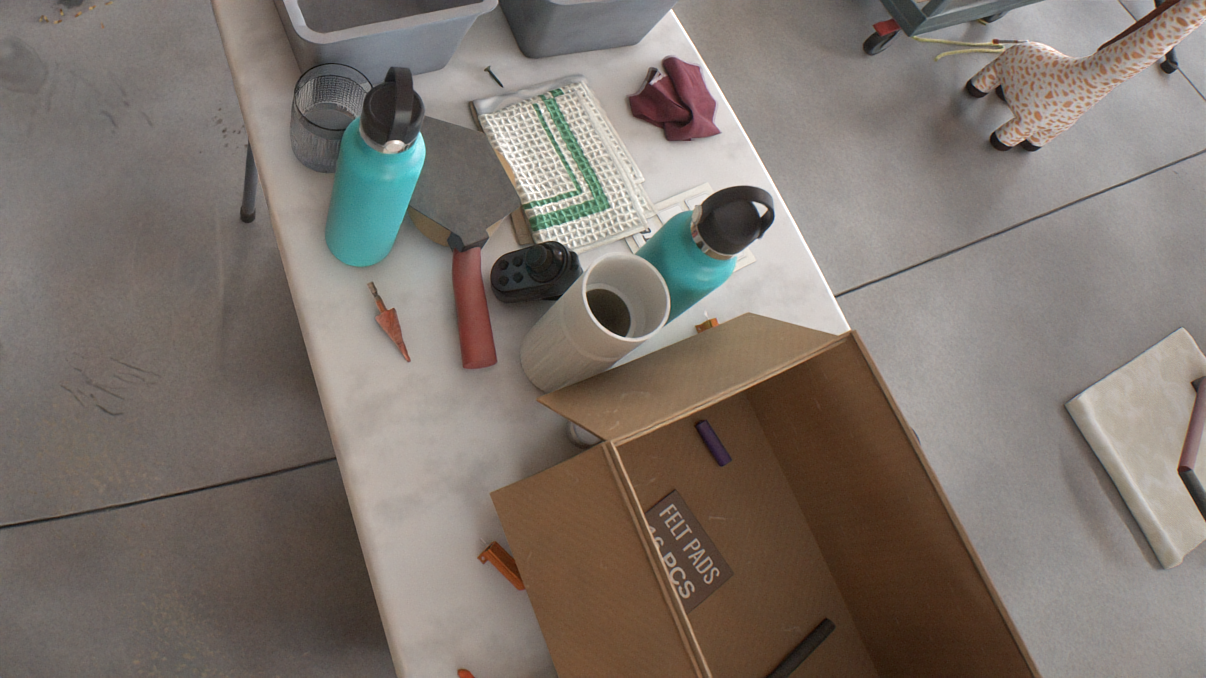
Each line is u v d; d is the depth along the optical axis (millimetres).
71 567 1319
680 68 953
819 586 647
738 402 746
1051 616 1208
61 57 1893
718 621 637
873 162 1763
